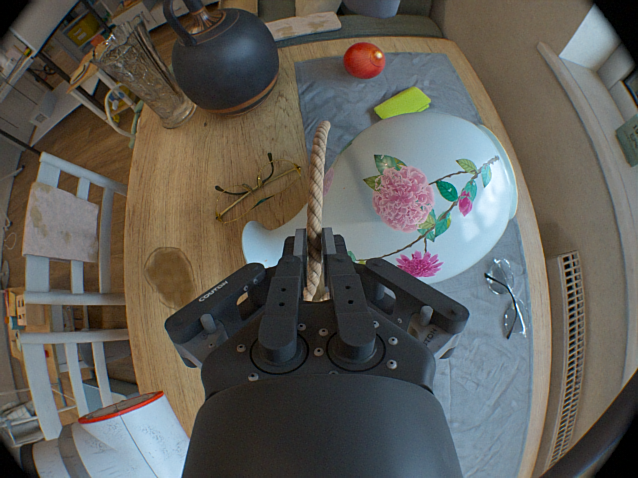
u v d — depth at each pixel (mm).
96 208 524
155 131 452
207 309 104
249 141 416
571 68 248
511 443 265
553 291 351
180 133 440
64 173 1473
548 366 286
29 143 1772
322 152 172
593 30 146
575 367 282
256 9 872
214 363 80
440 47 421
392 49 428
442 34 617
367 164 209
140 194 426
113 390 914
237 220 391
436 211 185
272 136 412
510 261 331
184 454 182
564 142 336
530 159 469
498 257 335
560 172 372
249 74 323
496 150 191
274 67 356
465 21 506
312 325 97
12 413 480
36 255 346
